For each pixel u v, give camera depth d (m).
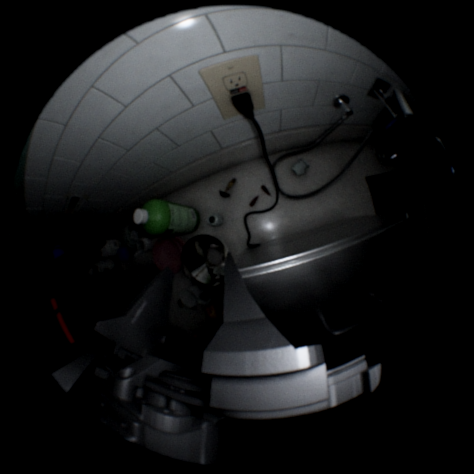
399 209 0.434
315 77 0.104
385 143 0.259
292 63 0.084
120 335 0.054
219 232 0.433
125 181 0.288
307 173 0.364
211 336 0.454
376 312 0.094
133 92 0.086
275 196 0.390
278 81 0.129
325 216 0.360
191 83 0.113
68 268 0.202
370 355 0.954
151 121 0.158
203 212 0.441
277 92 0.155
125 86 0.068
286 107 0.196
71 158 0.107
